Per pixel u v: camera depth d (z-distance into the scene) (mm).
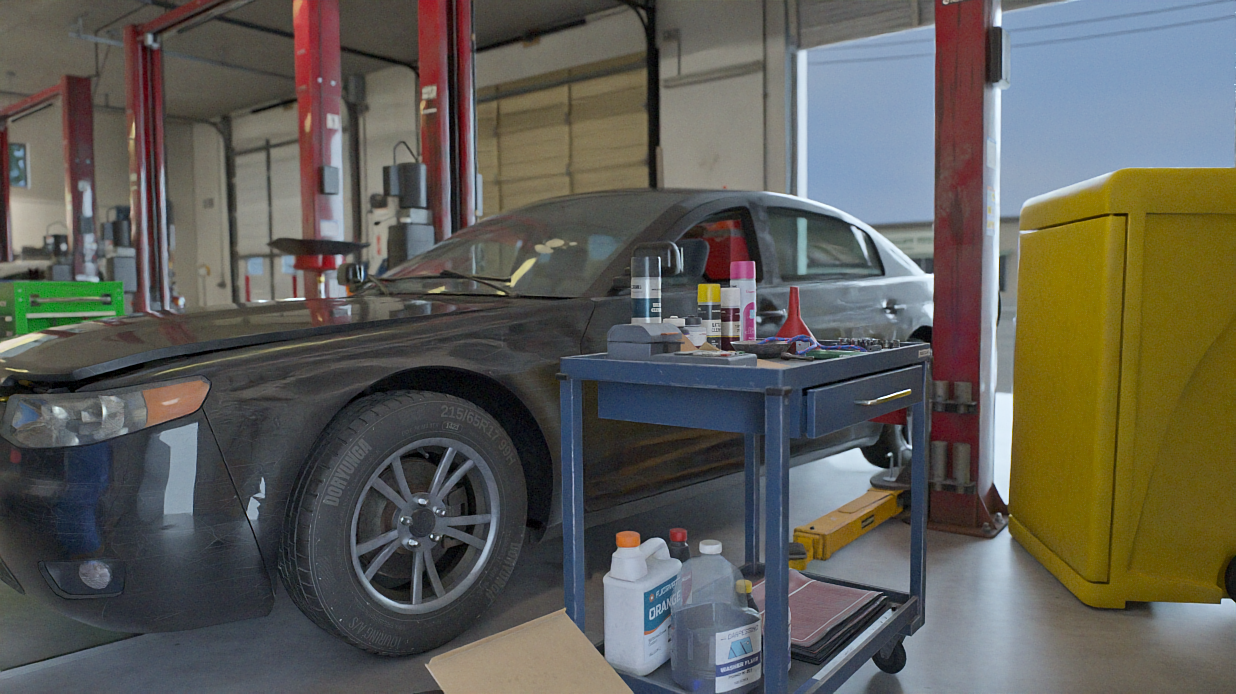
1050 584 2701
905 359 1889
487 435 2341
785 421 1422
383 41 10968
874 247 4238
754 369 1434
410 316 2311
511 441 2424
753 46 8667
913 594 2063
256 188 14620
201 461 1821
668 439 2899
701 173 9142
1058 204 2774
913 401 1906
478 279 2923
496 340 2384
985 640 2279
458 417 2268
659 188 3571
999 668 2107
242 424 1880
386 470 2233
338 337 2102
